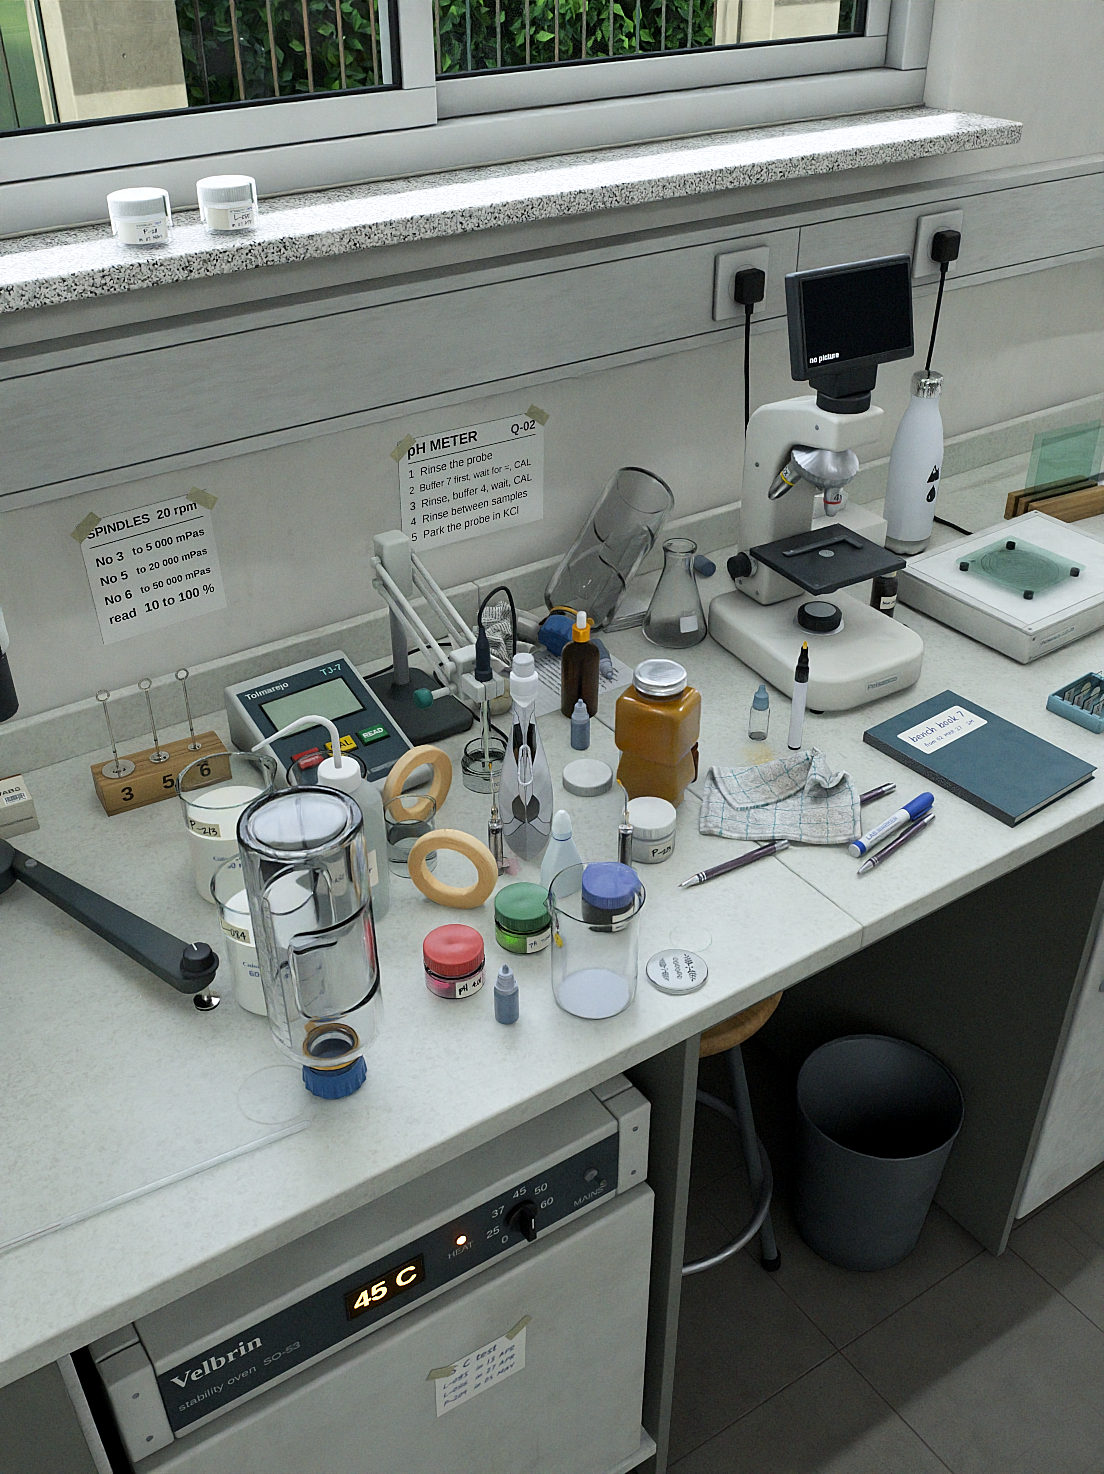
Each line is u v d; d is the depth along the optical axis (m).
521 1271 1.356
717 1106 2.081
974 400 2.249
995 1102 1.972
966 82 1.921
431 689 1.680
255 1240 1.066
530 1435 1.525
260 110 1.458
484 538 1.827
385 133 1.544
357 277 1.556
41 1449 1.060
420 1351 1.322
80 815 1.506
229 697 1.558
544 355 1.690
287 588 1.695
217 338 1.452
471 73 1.603
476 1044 1.226
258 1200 1.089
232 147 1.460
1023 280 2.180
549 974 1.299
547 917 1.306
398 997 1.275
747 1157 1.937
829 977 2.218
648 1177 1.494
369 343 1.552
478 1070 1.201
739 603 1.777
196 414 1.478
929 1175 1.943
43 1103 1.171
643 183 1.564
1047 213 2.072
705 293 1.783
